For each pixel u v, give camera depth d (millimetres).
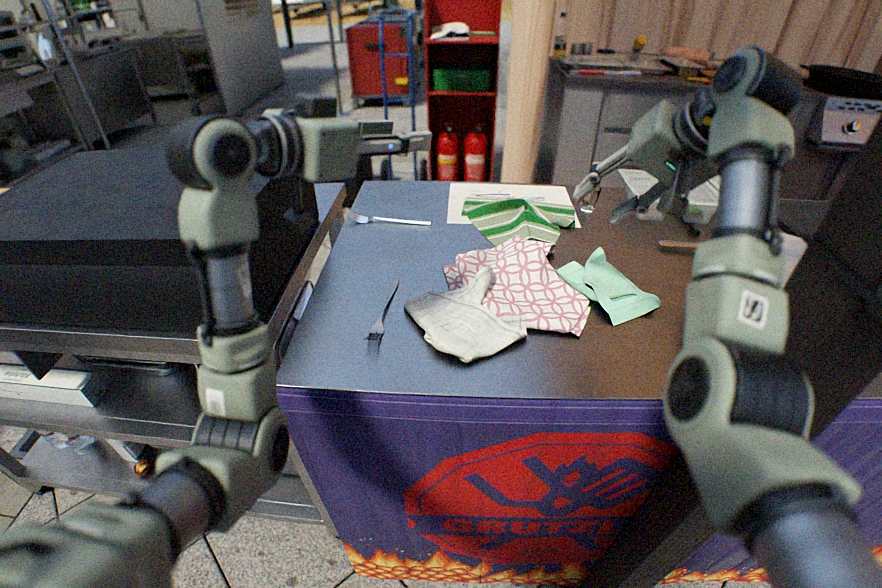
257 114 4878
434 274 804
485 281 700
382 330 688
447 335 643
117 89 4197
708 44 2703
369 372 624
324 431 659
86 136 3839
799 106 2124
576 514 802
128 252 583
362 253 863
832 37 2525
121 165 812
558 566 1001
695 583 1104
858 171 325
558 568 1011
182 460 342
